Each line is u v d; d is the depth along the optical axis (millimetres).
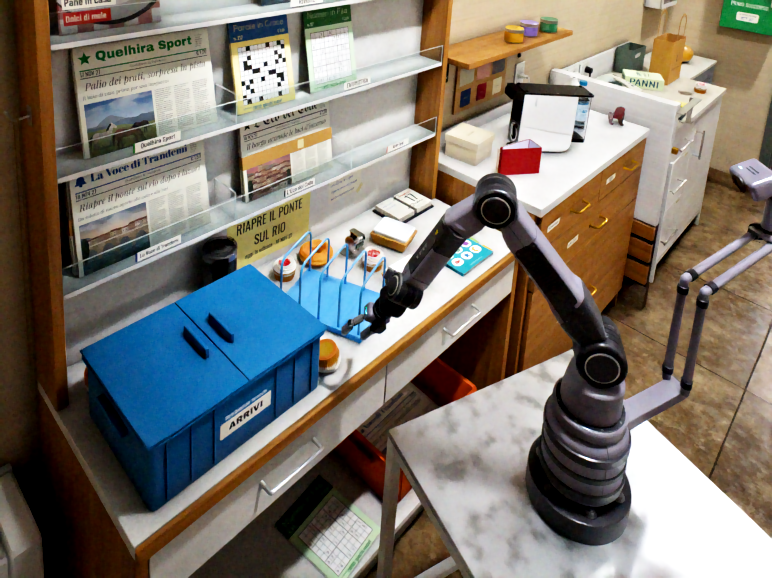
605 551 1129
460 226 1149
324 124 1785
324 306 1574
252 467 1170
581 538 1137
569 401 1162
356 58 1884
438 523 1177
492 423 1381
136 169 1354
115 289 1413
